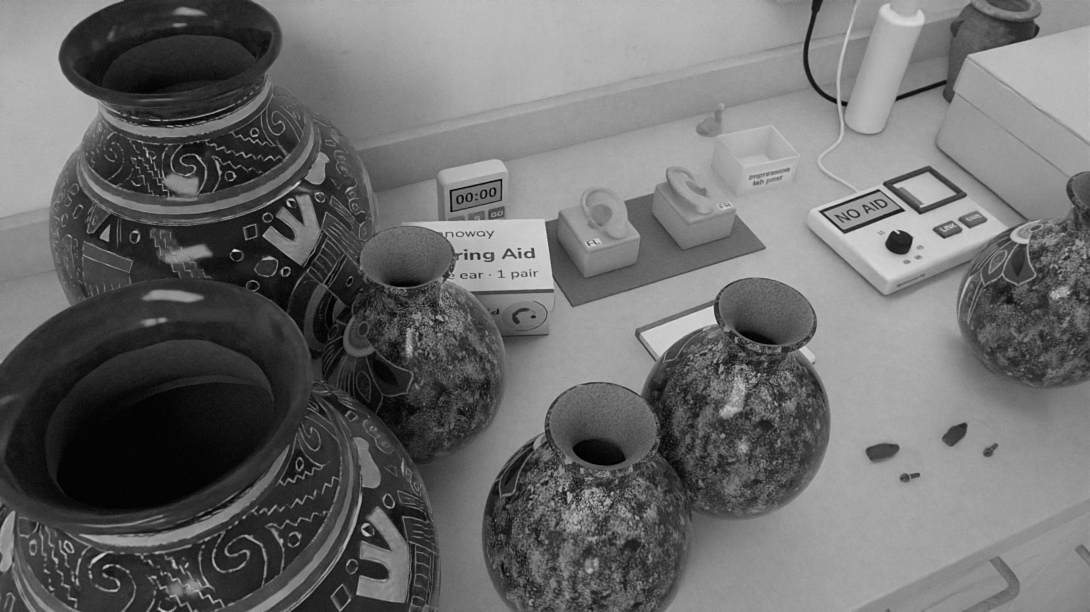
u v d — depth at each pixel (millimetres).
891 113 1123
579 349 830
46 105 783
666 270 904
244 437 634
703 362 624
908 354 843
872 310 882
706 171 1024
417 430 643
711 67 1065
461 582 666
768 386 607
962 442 775
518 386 797
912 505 729
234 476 382
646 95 1043
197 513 374
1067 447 777
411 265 647
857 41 1132
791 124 1097
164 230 624
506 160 1019
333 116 910
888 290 885
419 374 628
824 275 913
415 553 497
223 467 642
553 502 543
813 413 624
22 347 426
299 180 664
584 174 1011
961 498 736
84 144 652
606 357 825
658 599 562
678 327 842
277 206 647
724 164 1003
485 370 657
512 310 808
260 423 626
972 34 1066
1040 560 939
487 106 983
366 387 634
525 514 552
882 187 975
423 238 638
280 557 432
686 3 1004
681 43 1040
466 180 877
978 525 719
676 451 630
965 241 919
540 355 823
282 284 652
